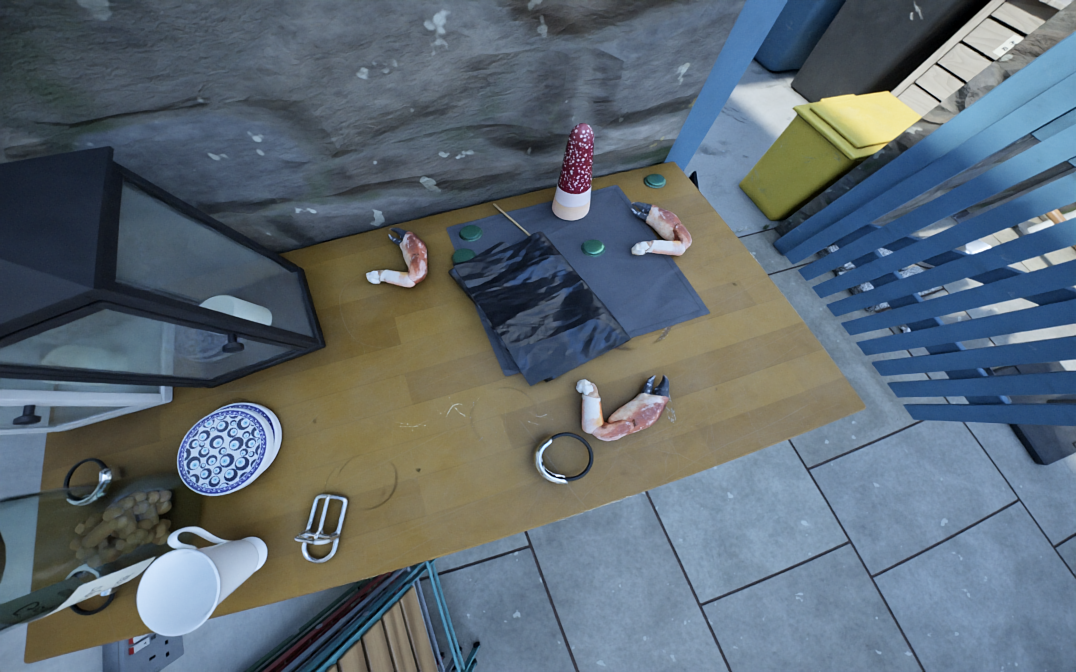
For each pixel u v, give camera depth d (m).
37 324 0.154
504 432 0.301
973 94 0.691
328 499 0.274
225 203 0.299
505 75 0.260
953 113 0.740
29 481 0.408
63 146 0.203
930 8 1.139
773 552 0.944
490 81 0.262
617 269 0.368
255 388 0.321
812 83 1.717
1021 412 0.751
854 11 1.372
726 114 1.752
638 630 0.875
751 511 0.993
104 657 0.395
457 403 0.313
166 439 0.301
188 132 0.226
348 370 0.327
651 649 0.855
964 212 1.459
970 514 0.960
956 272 0.794
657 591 0.914
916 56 1.324
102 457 0.294
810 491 1.010
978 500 0.975
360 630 0.587
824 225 1.139
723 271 0.366
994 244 1.387
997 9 1.035
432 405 0.312
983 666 0.795
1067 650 0.799
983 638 0.822
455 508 0.277
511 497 0.279
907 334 0.968
